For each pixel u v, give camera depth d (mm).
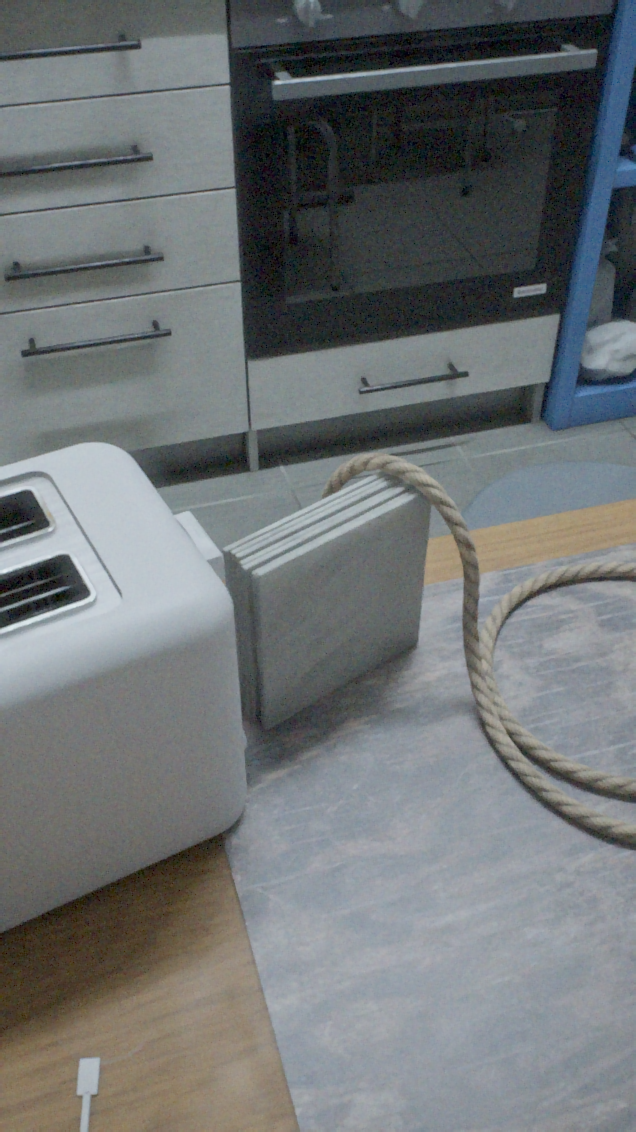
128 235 1648
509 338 1979
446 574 716
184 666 465
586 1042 480
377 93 1610
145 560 480
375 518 566
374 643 632
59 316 1702
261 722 615
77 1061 476
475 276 1867
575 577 704
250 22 1495
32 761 454
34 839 485
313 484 2005
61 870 509
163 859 553
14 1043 482
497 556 729
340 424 2077
